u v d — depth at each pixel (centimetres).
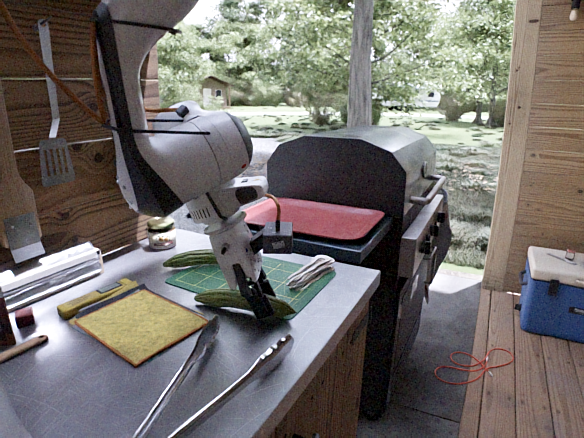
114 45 37.6
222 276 82.6
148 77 97.9
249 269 60.5
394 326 133.9
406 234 126.9
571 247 228.1
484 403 159.0
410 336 173.2
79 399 46.7
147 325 62.9
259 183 59.0
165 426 43.3
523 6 209.5
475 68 1894.5
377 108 1559.4
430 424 149.5
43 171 74.8
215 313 68.6
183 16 40.4
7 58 67.0
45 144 74.6
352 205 130.2
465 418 151.6
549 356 187.3
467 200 485.1
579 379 170.0
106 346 57.4
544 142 222.2
